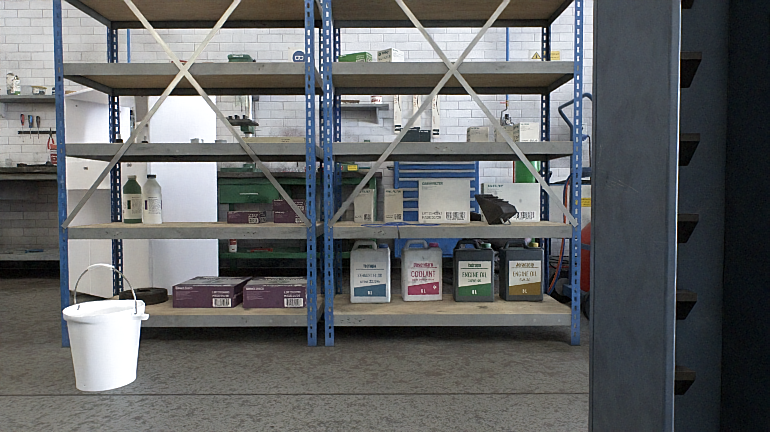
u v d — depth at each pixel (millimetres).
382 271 2375
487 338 2280
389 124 4496
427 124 4496
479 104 2123
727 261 643
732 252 633
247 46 4472
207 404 1564
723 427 651
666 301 487
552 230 2148
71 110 3317
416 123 4467
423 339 2267
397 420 1448
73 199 3337
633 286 548
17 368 1901
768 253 574
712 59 641
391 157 2580
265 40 4470
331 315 2161
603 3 620
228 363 1949
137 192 2457
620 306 578
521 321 2163
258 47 4472
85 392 1664
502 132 2127
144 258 2772
